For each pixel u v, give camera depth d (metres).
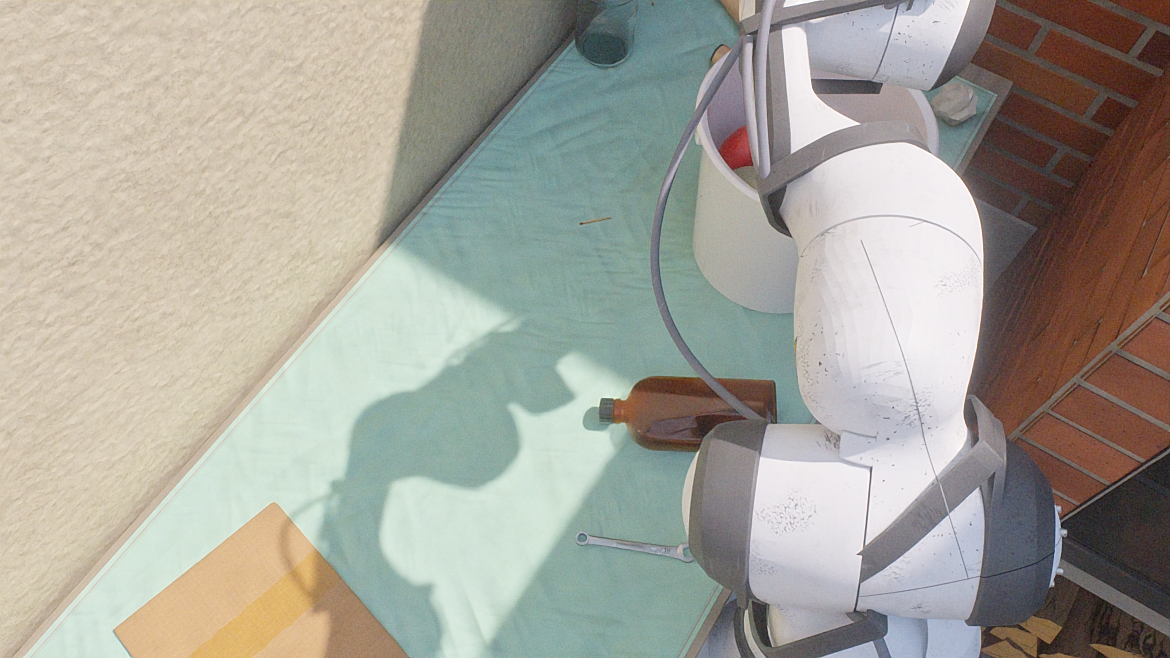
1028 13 1.484
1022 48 1.532
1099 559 1.140
